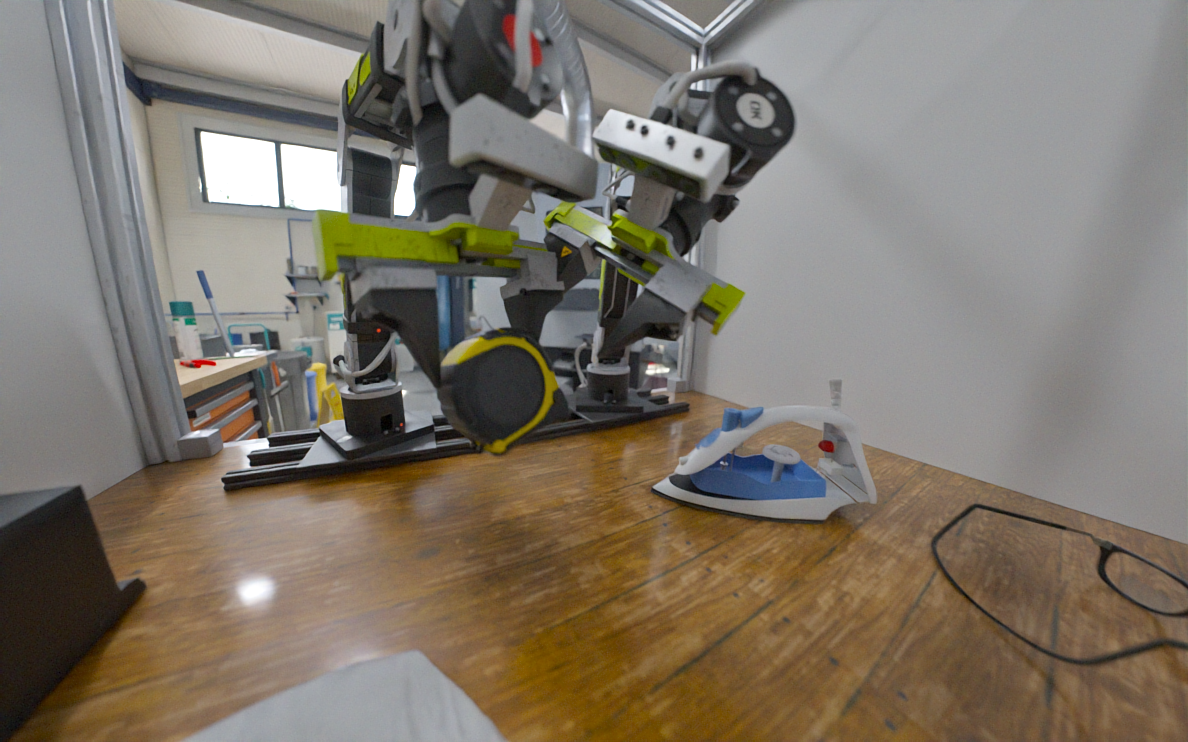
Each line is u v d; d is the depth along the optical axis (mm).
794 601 230
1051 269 325
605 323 594
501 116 127
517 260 237
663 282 220
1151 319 269
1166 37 245
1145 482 275
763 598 234
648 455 499
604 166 2520
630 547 298
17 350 258
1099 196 290
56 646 150
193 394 800
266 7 2777
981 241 376
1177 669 158
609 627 215
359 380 474
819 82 530
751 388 733
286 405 2113
